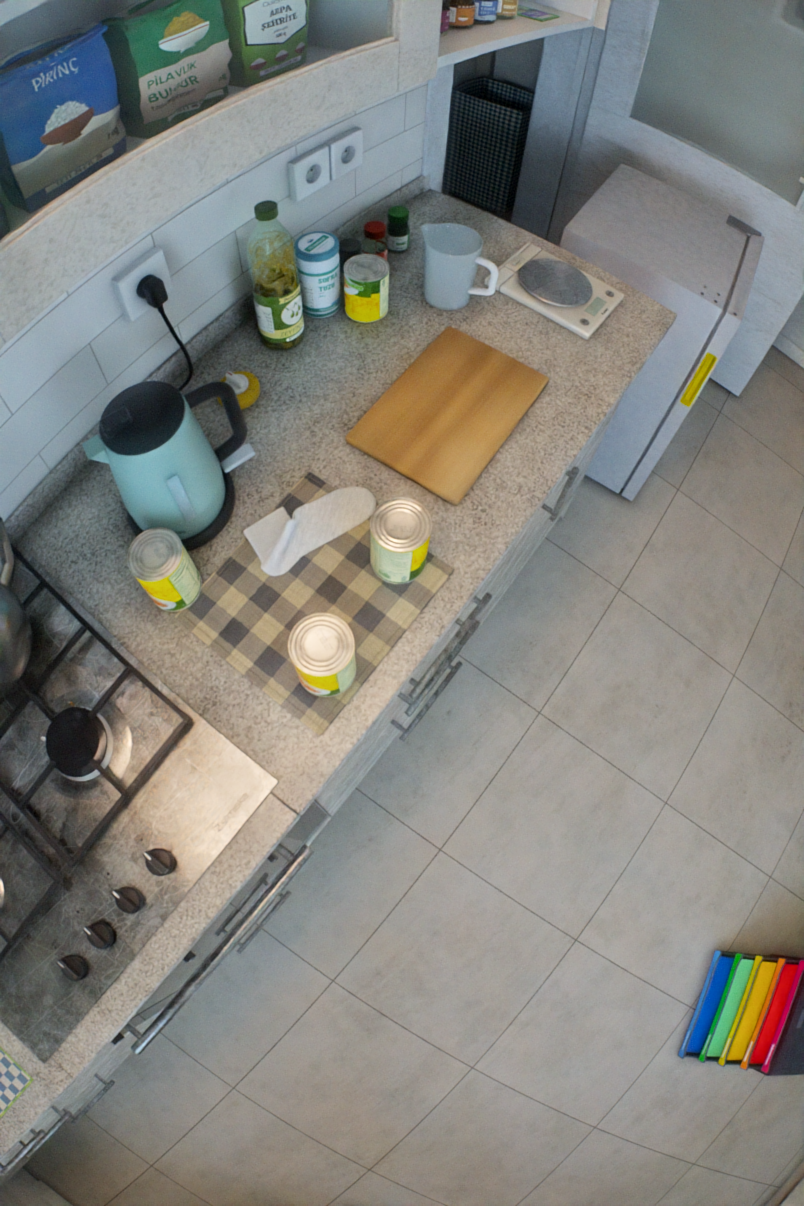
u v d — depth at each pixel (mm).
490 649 1836
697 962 1508
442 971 1514
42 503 938
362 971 1509
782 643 1865
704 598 1912
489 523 959
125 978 708
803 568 1966
